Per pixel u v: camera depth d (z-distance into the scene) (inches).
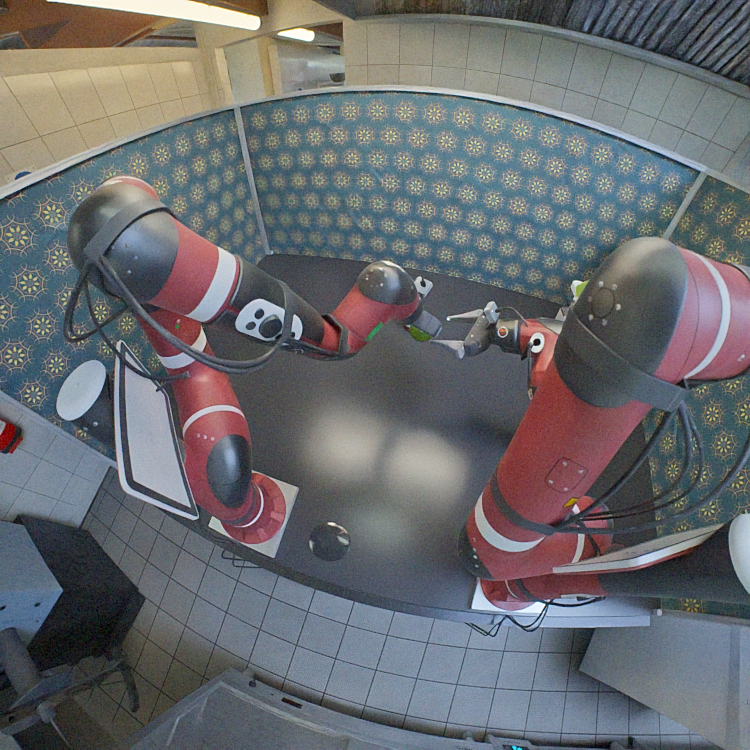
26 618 19.14
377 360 40.92
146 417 13.25
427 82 46.82
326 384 38.64
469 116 29.12
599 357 6.09
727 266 4.80
